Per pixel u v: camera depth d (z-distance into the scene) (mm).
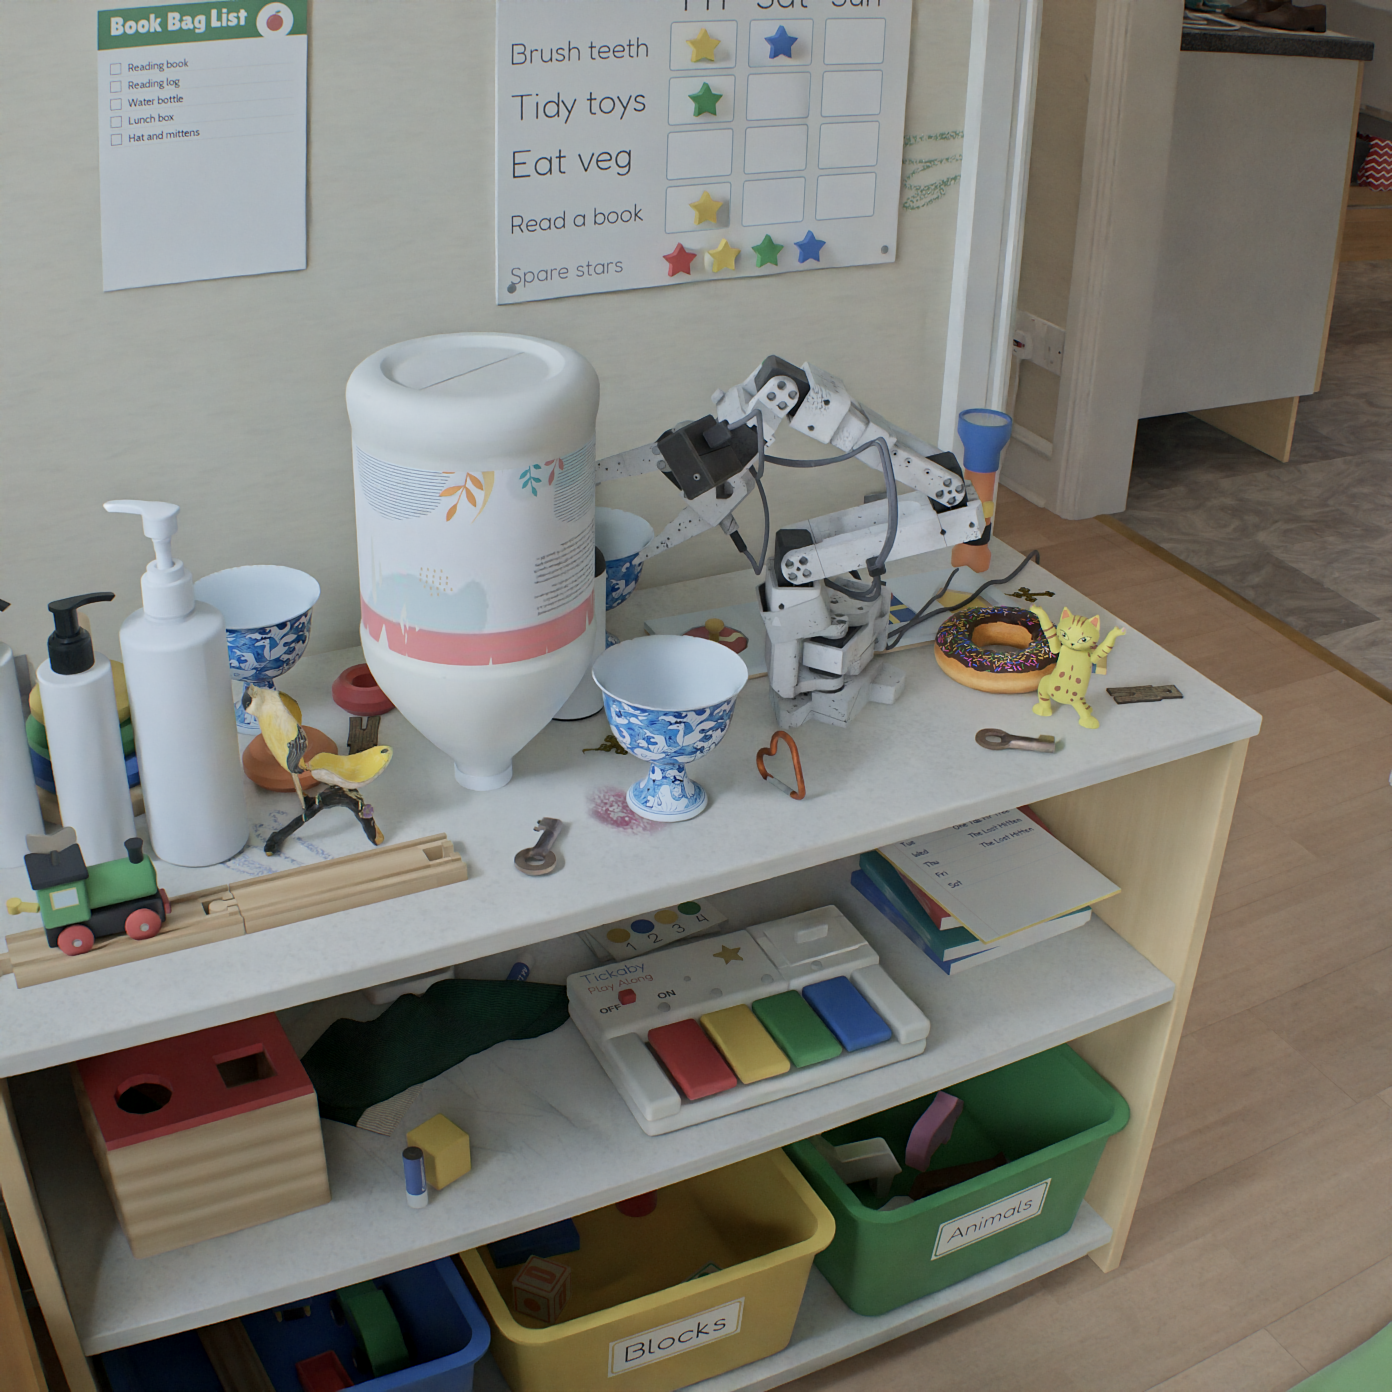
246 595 1232
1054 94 2964
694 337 1391
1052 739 1230
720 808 1155
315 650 1356
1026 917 1394
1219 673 2676
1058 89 2950
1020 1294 1564
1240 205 3141
